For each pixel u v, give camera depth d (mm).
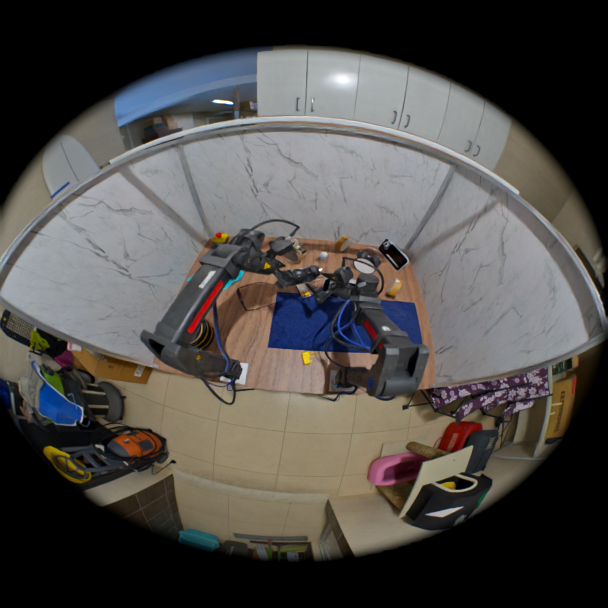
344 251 992
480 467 356
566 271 110
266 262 467
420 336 726
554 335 148
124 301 489
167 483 587
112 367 841
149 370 1230
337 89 387
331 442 1028
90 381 1041
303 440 1042
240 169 623
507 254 321
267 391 1253
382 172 577
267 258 473
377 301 503
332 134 436
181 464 815
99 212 292
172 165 494
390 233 919
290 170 630
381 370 270
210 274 315
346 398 1226
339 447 1001
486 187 314
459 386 942
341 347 704
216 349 691
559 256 125
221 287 340
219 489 704
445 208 593
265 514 550
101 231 329
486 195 332
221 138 452
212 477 783
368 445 995
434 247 732
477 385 849
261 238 420
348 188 694
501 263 353
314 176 653
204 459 885
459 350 529
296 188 724
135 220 454
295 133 446
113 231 376
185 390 1210
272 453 972
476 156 568
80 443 363
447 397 917
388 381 271
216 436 1023
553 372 421
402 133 197
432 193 608
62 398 408
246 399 1211
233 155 547
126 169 298
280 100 528
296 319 766
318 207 823
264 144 500
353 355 690
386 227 883
